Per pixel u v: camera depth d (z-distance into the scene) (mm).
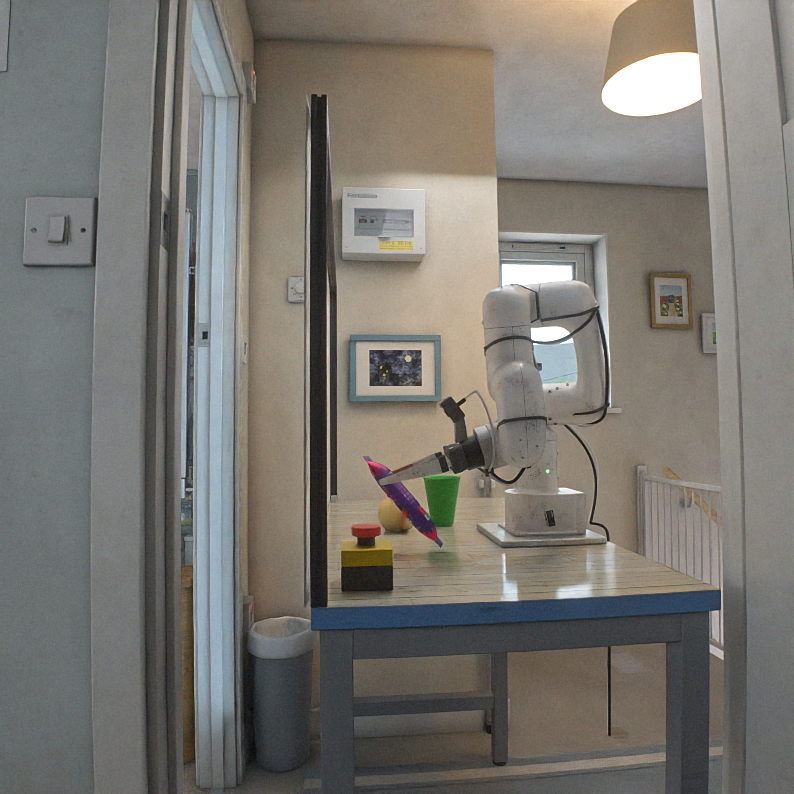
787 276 684
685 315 3167
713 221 887
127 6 716
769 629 711
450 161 2003
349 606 691
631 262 3177
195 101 2346
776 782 686
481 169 2012
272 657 1645
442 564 902
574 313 986
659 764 1648
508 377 920
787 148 677
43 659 678
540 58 2087
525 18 1872
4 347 694
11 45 713
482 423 1963
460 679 1910
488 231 2002
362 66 1993
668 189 3223
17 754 669
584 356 1014
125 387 691
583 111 2450
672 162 2924
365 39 1979
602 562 898
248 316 1902
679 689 736
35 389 695
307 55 1977
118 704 670
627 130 2607
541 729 1890
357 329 1942
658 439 3137
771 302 712
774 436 709
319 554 694
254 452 1889
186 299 1719
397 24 1903
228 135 1676
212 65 1512
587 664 2415
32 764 670
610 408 3090
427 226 1983
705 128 899
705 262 3220
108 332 693
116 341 693
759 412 736
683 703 730
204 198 1660
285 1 1785
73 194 711
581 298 981
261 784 1596
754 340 744
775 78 691
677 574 813
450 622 699
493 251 1999
